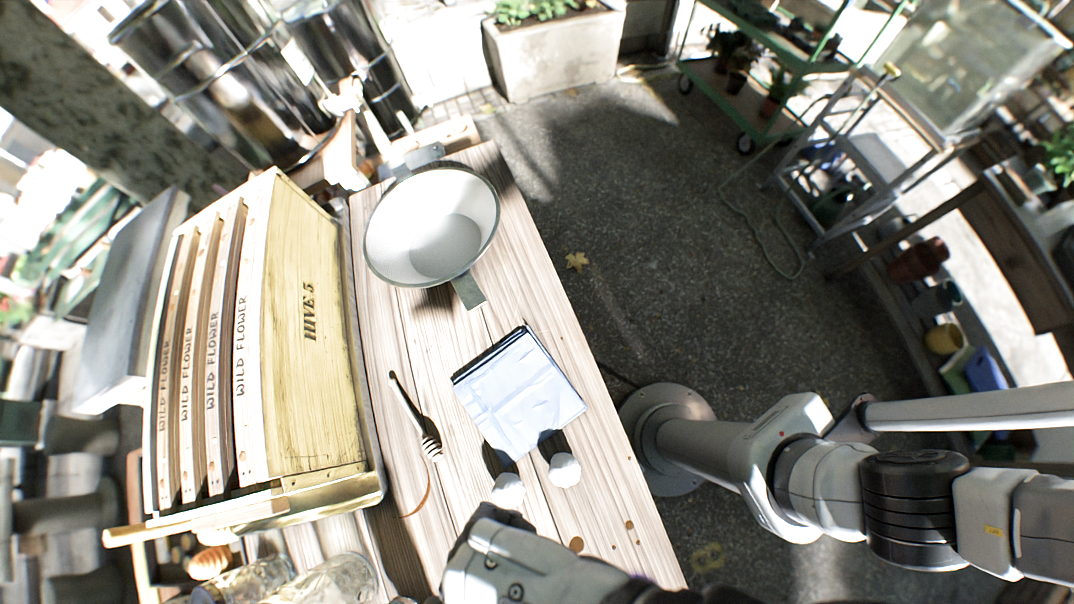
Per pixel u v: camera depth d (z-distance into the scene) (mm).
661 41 1903
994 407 194
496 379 404
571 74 1761
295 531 355
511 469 374
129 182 876
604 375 1245
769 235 1412
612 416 388
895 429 338
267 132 471
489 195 447
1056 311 396
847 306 1250
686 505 1047
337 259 494
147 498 219
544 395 393
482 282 468
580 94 1881
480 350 431
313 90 507
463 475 375
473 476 374
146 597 355
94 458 1236
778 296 1298
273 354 289
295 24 691
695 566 964
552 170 1643
